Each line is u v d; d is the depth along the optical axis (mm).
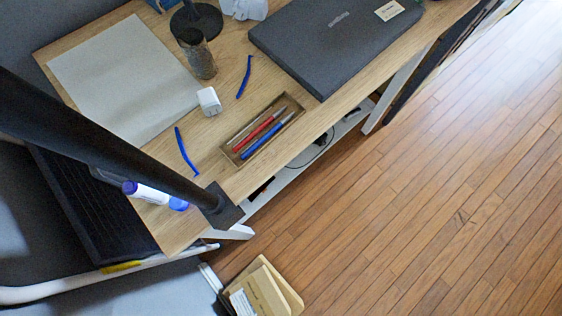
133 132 458
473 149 1265
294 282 1058
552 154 1256
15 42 498
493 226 1137
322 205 1169
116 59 515
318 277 1065
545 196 1186
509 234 1125
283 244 1110
